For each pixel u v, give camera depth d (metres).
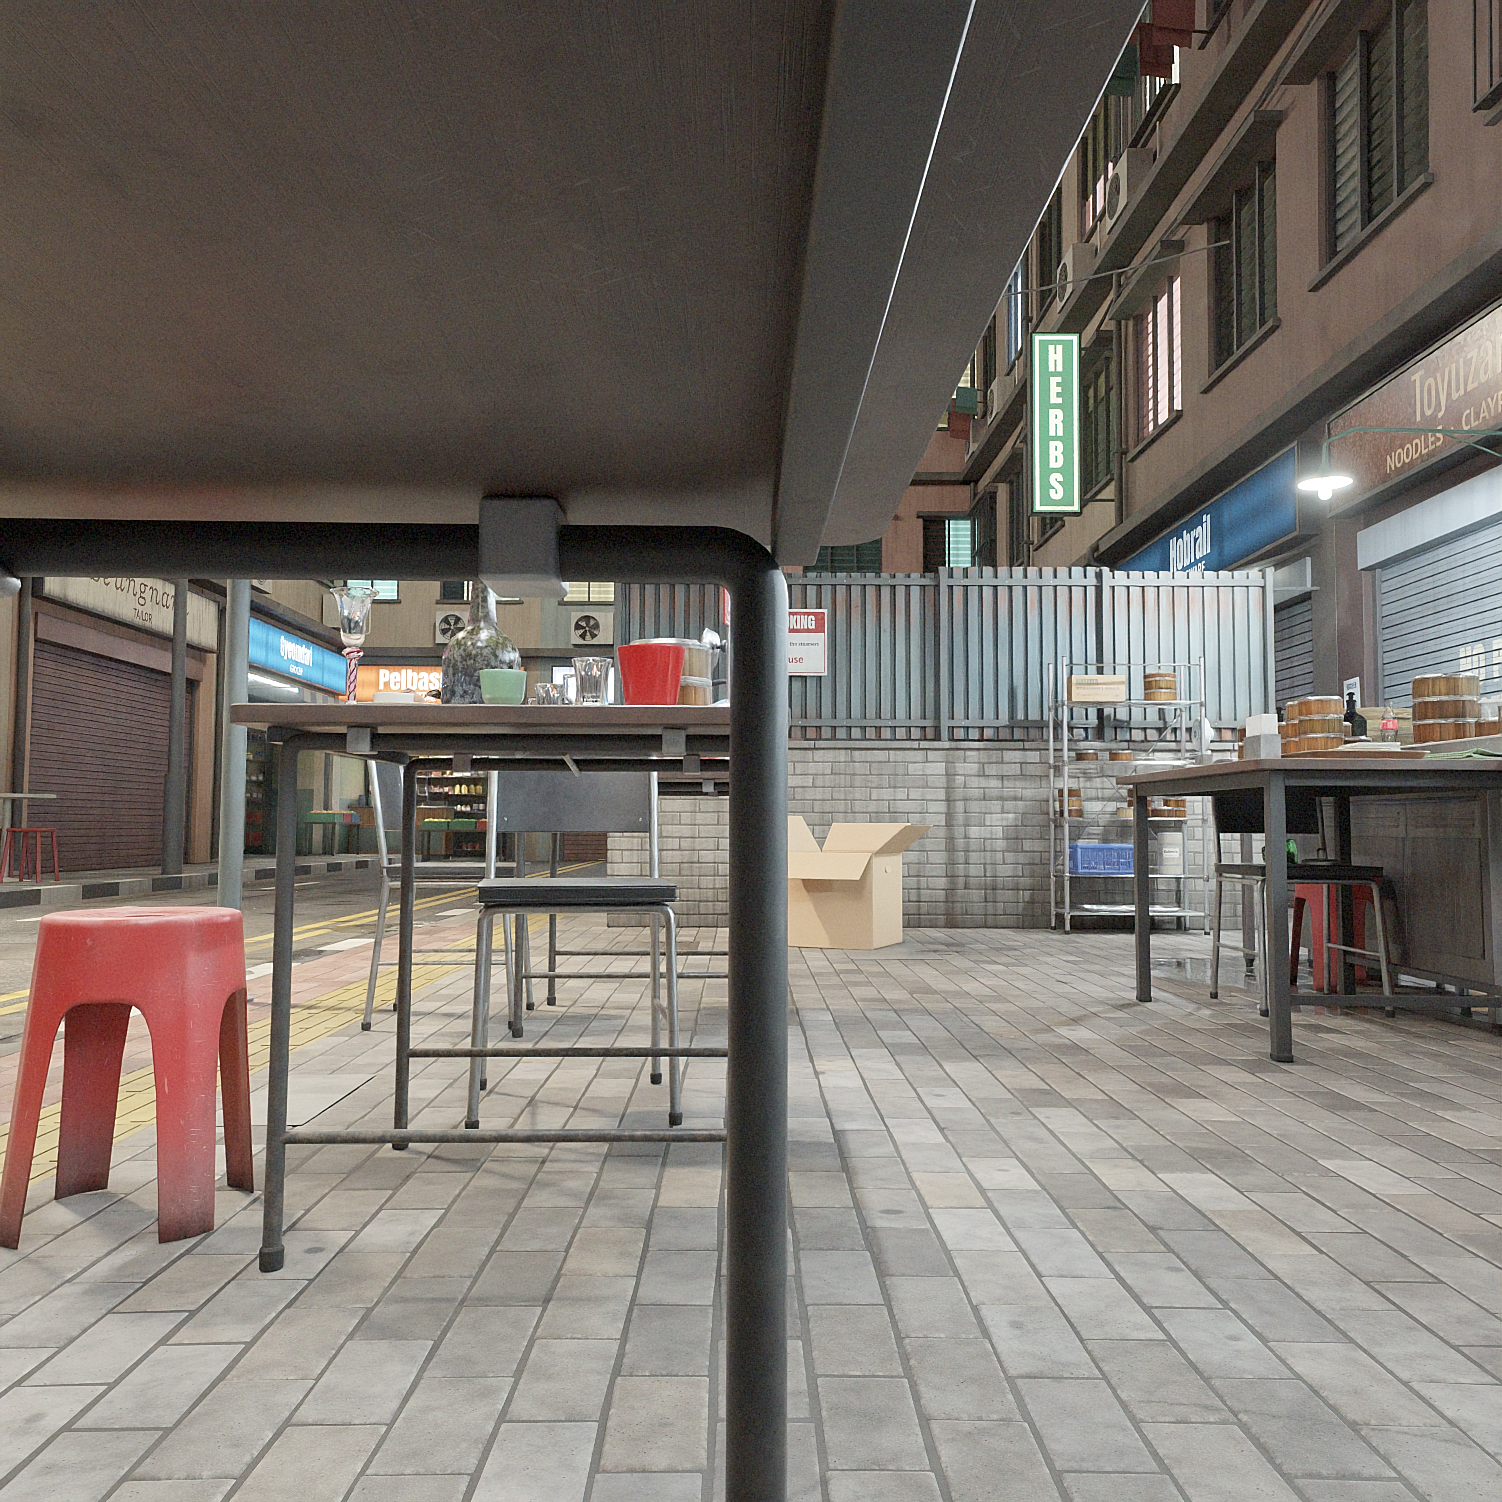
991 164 0.270
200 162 0.272
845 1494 1.164
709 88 0.243
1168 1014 4.149
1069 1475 1.202
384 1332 1.535
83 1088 2.108
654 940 2.966
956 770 7.697
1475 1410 1.355
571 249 0.309
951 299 0.337
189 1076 1.909
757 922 0.533
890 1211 2.008
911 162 0.225
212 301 0.342
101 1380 1.415
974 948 6.375
